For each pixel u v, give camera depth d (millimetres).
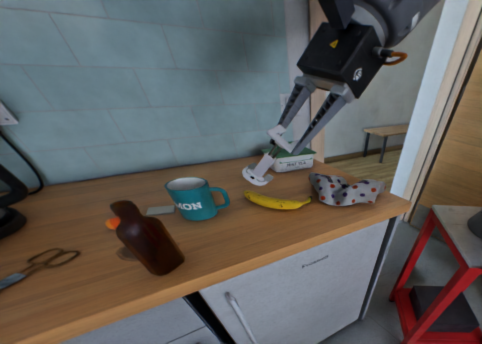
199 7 608
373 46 281
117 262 442
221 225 553
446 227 796
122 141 695
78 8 511
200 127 782
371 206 663
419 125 1654
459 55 1297
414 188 1935
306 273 668
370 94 2990
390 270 1666
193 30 629
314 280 722
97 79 591
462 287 733
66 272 416
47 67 538
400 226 2124
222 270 443
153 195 649
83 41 543
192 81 695
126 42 579
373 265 911
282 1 691
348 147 3359
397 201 696
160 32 599
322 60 294
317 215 610
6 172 466
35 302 365
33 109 566
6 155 589
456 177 1625
